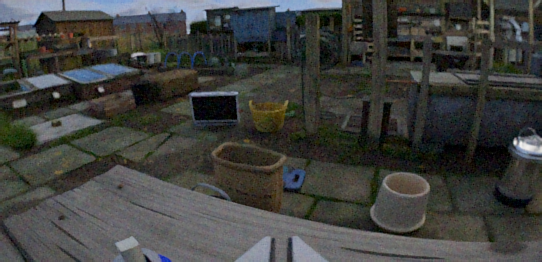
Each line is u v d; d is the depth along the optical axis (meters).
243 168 1.202
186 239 0.201
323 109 3.113
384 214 1.064
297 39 7.358
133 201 0.256
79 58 8.072
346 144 2.099
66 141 2.241
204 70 6.032
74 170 1.746
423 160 1.692
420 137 1.694
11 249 0.156
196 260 0.176
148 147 2.203
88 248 0.178
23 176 1.574
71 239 0.186
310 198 1.421
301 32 7.263
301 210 1.317
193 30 11.153
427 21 6.904
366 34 1.921
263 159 1.388
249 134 2.459
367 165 1.731
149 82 3.617
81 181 1.603
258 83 4.817
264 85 4.633
